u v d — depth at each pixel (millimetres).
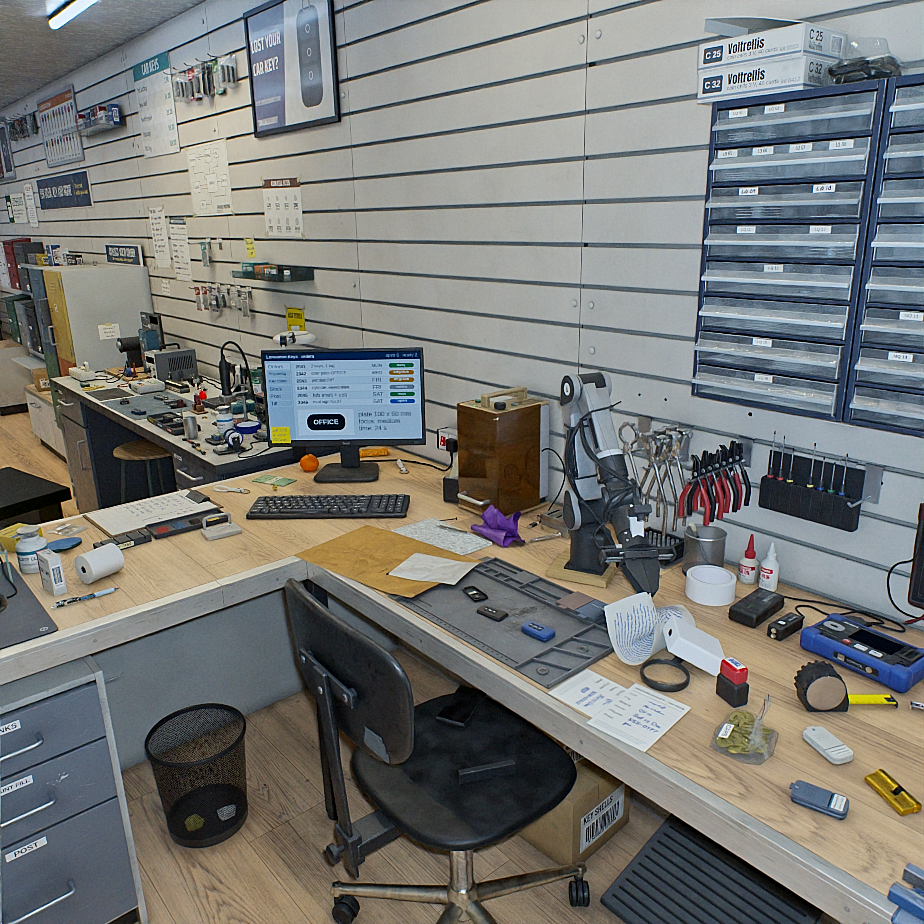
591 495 1707
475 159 2124
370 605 1673
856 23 1346
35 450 5762
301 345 3088
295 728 2547
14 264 5957
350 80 2497
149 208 3996
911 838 998
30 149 5444
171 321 4097
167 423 2965
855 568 1554
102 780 1668
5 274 6272
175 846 2076
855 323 1314
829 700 1244
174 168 3653
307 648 1447
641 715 1250
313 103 2647
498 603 1620
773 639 1467
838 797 1050
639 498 1554
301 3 2577
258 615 2565
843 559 1569
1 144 6000
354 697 1305
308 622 1394
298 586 1425
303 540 1967
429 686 2759
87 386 3671
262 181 3042
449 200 2240
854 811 1045
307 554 1878
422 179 2311
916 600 1408
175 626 2379
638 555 1482
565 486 2128
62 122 4751
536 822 2011
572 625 1527
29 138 5404
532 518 2077
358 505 2139
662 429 1761
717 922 1760
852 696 1274
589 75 1786
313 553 1883
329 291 2840
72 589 1730
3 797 1539
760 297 1429
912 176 1200
